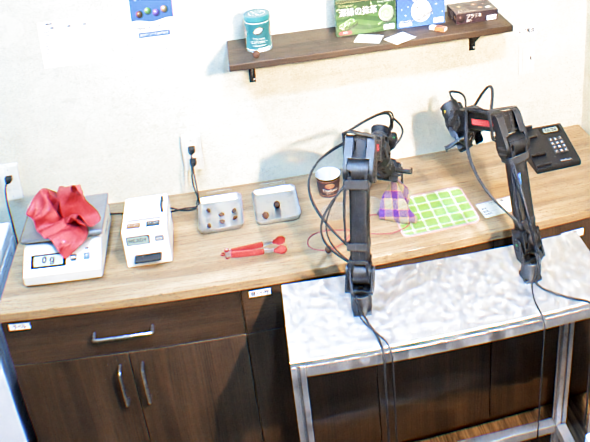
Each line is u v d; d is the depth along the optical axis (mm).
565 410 2555
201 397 2328
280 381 2392
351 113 2820
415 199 2644
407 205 2503
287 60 2467
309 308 2099
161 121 2627
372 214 2567
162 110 2618
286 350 2366
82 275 2214
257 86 2693
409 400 2560
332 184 2658
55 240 2216
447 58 2870
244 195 2698
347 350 1940
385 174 2413
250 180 2777
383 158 2298
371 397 2511
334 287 2185
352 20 2613
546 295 2113
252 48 2506
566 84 3048
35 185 2553
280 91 2722
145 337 2217
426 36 2593
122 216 2568
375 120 2854
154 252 2304
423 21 2686
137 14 2509
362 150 2084
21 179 2533
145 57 2554
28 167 2530
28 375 2141
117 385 2234
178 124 2647
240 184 2771
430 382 2563
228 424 2384
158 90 2596
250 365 2345
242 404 2377
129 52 2534
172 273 2278
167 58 2577
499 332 2025
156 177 2673
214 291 2231
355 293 2057
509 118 2189
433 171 2821
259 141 2748
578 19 2986
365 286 2079
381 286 2185
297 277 2296
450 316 2053
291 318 2060
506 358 2630
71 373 2180
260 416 2410
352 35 2625
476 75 2923
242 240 2444
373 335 1992
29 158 2523
